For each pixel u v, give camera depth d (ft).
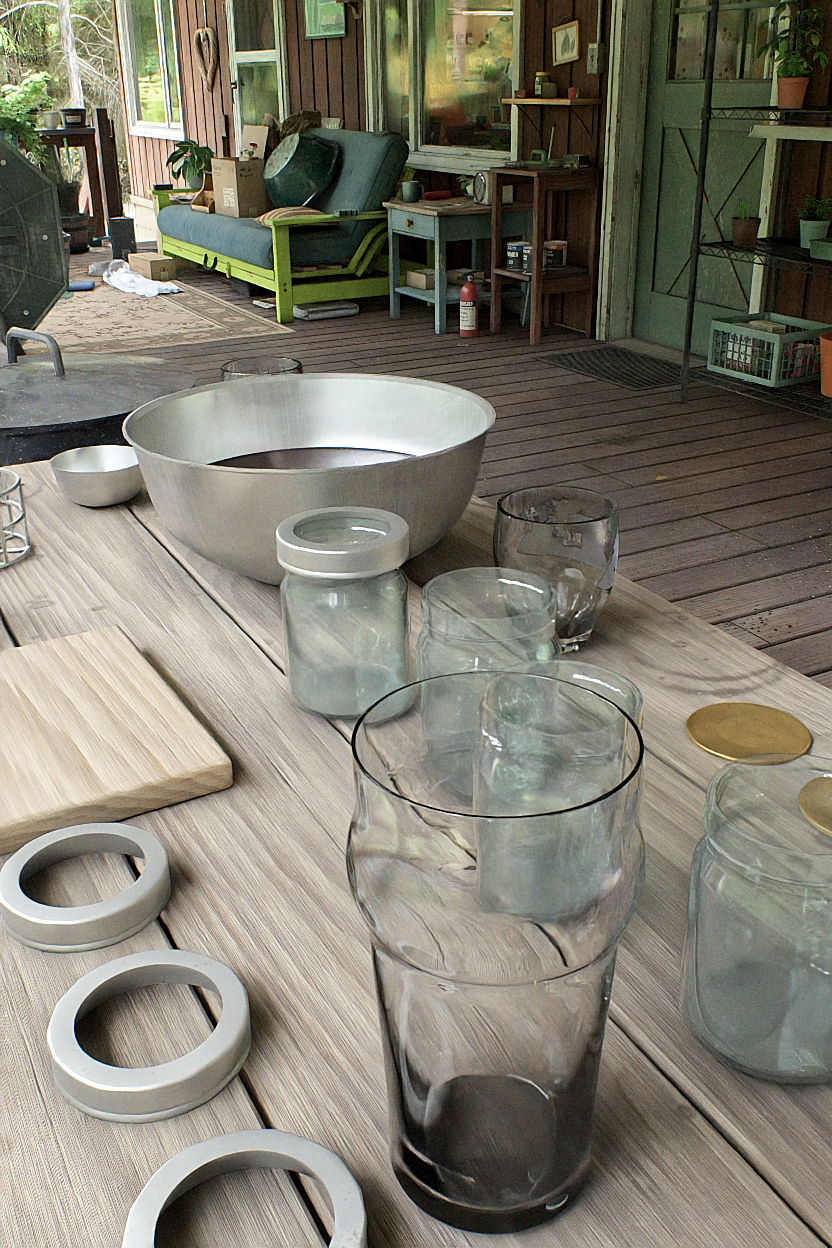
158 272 23.782
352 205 19.963
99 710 2.106
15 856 1.724
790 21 13.633
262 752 2.082
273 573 2.588
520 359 16.978
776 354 13.339
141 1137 1.328
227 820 1.893
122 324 19.714
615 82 16.541
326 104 24.863
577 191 17.930
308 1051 1.442
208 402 3.028
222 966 1.504
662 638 2.477
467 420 2.910
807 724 2.143
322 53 24.537
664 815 1.888
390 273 19.682
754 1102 1.360
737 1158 1.291
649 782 1.976
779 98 12.557
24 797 1.854
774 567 9.747
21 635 2.536
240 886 1.738
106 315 20.508
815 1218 1.227
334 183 20.730
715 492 11.501
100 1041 1.462
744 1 14.806
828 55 13.360
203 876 1.761
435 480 2.524
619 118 16.698
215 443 3.055
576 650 2.431
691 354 16.976
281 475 2.387
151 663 2.405
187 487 2.488
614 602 2.648
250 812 1.912
